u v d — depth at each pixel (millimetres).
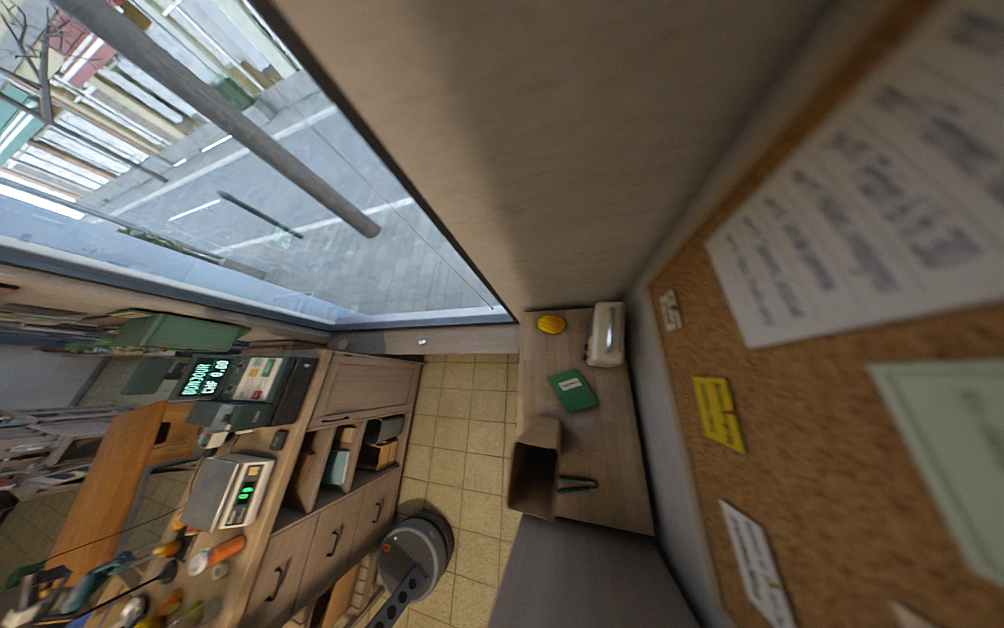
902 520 139
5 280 790
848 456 164
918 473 132
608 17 180
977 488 111
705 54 199
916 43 122
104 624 1131
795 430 202
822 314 173
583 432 663
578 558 498
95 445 2120
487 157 297
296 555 959
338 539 1135
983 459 109
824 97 167
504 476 1453
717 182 297
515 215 401
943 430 120
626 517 566
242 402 927
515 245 491
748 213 234
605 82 219
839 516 172
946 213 117
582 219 406
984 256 106
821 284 174
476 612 1244
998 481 106
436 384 1855
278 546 902
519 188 344
